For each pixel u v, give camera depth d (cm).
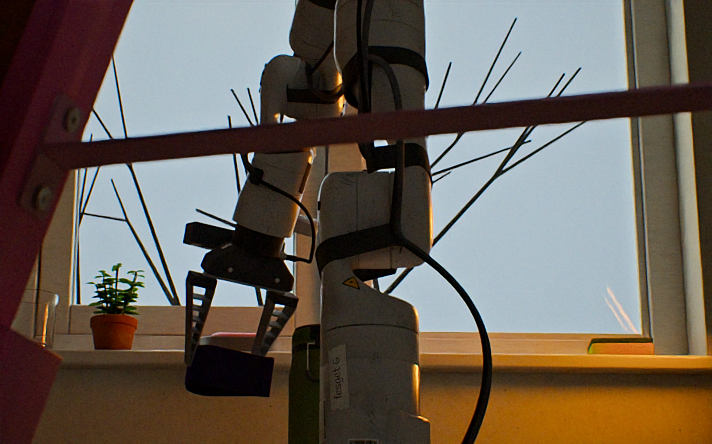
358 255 158.6
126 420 254.9
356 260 159.1
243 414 256.2
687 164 277.1
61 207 277.6
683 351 274.9
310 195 280.8
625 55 292.1
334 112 199.9
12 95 55.0
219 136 54.6
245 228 202.4
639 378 261.5
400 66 164.9
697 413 260.4
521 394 259.7
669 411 260.2
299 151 200.8
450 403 258.6
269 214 200.8
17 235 56.0
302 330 198.4
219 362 205.0
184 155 56.2
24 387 54.2
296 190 201.9
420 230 157.6
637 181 284.7
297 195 202.5
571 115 53.0
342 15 169.5
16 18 55.1
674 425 259.6
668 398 260.8
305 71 199.7
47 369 55.3
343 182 158.8
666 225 281.3
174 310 273.5
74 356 254.5
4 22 54.4
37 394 55.1
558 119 53.3
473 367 257.8
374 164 159.8
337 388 153.1
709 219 270.2
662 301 277.3
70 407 255.0
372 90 165.5
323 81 197.4
